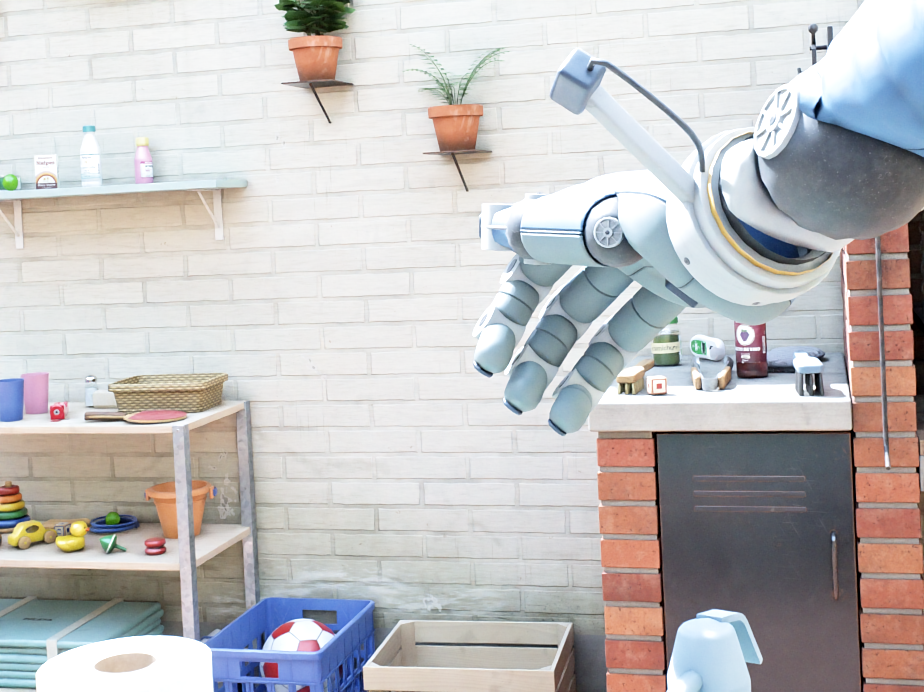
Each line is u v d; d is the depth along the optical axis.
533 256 0.802
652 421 2.699
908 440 2.593
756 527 2.674
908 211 0.597
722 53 3.390
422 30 3.582
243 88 3.714
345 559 3.688
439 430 3.609
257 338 3.730
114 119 3.814
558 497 3.535
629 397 2.769
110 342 3.842
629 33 3.446
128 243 3.817
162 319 3.799
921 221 2.903
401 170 3.610
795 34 3.344
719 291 0.677
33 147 3.881
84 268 3.854
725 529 2.690
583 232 0.755
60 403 3.666
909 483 2.596
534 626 3.520
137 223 3.808
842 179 0.585
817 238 0.650
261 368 3.730
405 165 3.606
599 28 3.465
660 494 2.719
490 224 0.859
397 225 3.618
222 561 3.779
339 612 3.672
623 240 0.738
